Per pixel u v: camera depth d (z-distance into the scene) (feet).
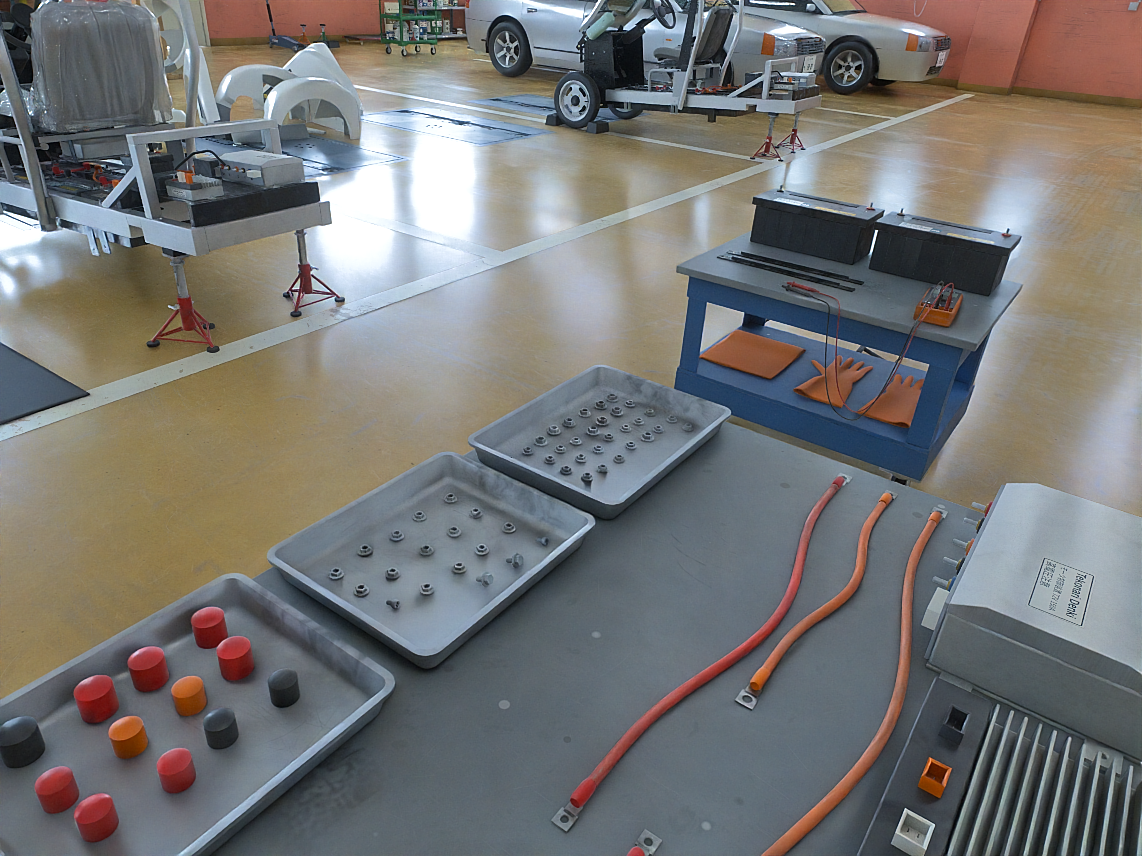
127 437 8.000
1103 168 23.086
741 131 25.496
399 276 12.408
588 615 2.683
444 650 2.371
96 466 7.537
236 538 6.735
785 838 1.996
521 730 2.269
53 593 6.068
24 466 7.476
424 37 39.382
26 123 9.910
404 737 2.228
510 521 3.099
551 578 2.835
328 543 2.884
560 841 1.991
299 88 19.672
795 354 8.617
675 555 2.984
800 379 8.173
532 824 2.025
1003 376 10.391
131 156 9.089
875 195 18.818
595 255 13.837
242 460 7.754
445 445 8.192
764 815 2.083
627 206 16.787
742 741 2.278
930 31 33.975
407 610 2.649
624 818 2.053
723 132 25.166
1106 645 2.259
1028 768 1.968
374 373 9.506
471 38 34.982
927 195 19.085
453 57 39.448
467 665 2.466
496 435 3.533
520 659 2.498
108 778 2.069
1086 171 22.583
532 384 9.482
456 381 9.442
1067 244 15.983
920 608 2.806
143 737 2.128
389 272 12.538
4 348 9.484
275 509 7.109
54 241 12.900
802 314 7.266
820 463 3.608
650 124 25.741
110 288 11.332
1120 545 2.673
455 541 2.975
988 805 1.942
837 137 25.437
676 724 2.316
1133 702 2.229
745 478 3.467
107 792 2.036
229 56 34.673
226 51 36.151
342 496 7.331
